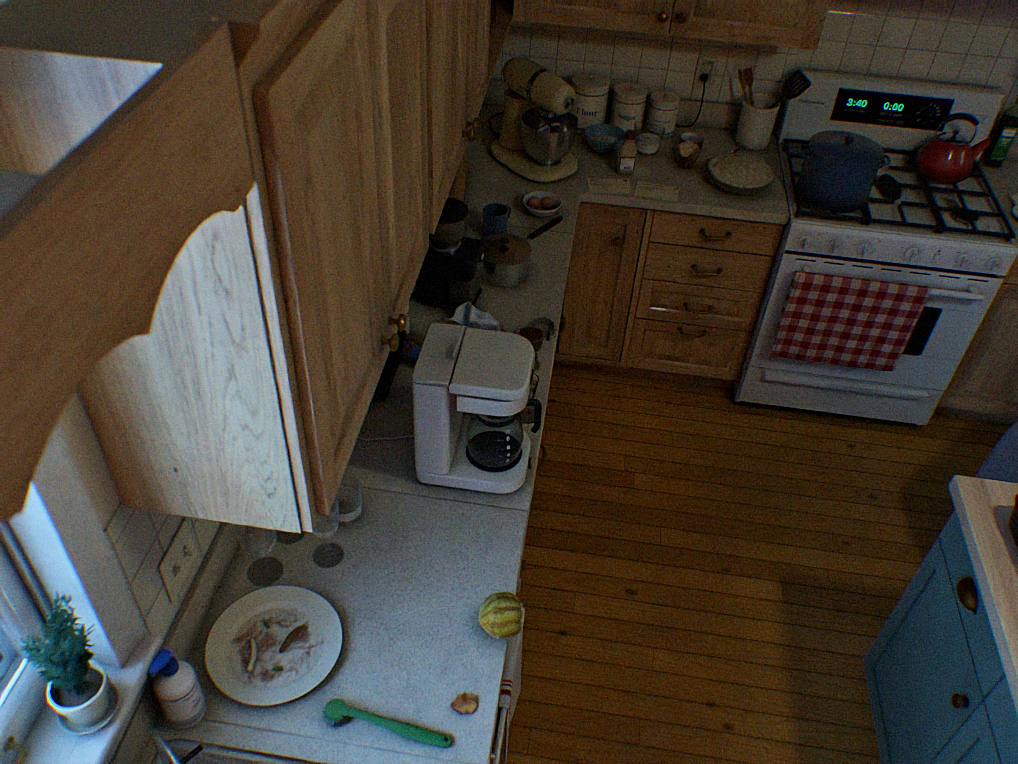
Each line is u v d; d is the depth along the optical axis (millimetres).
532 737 2598
